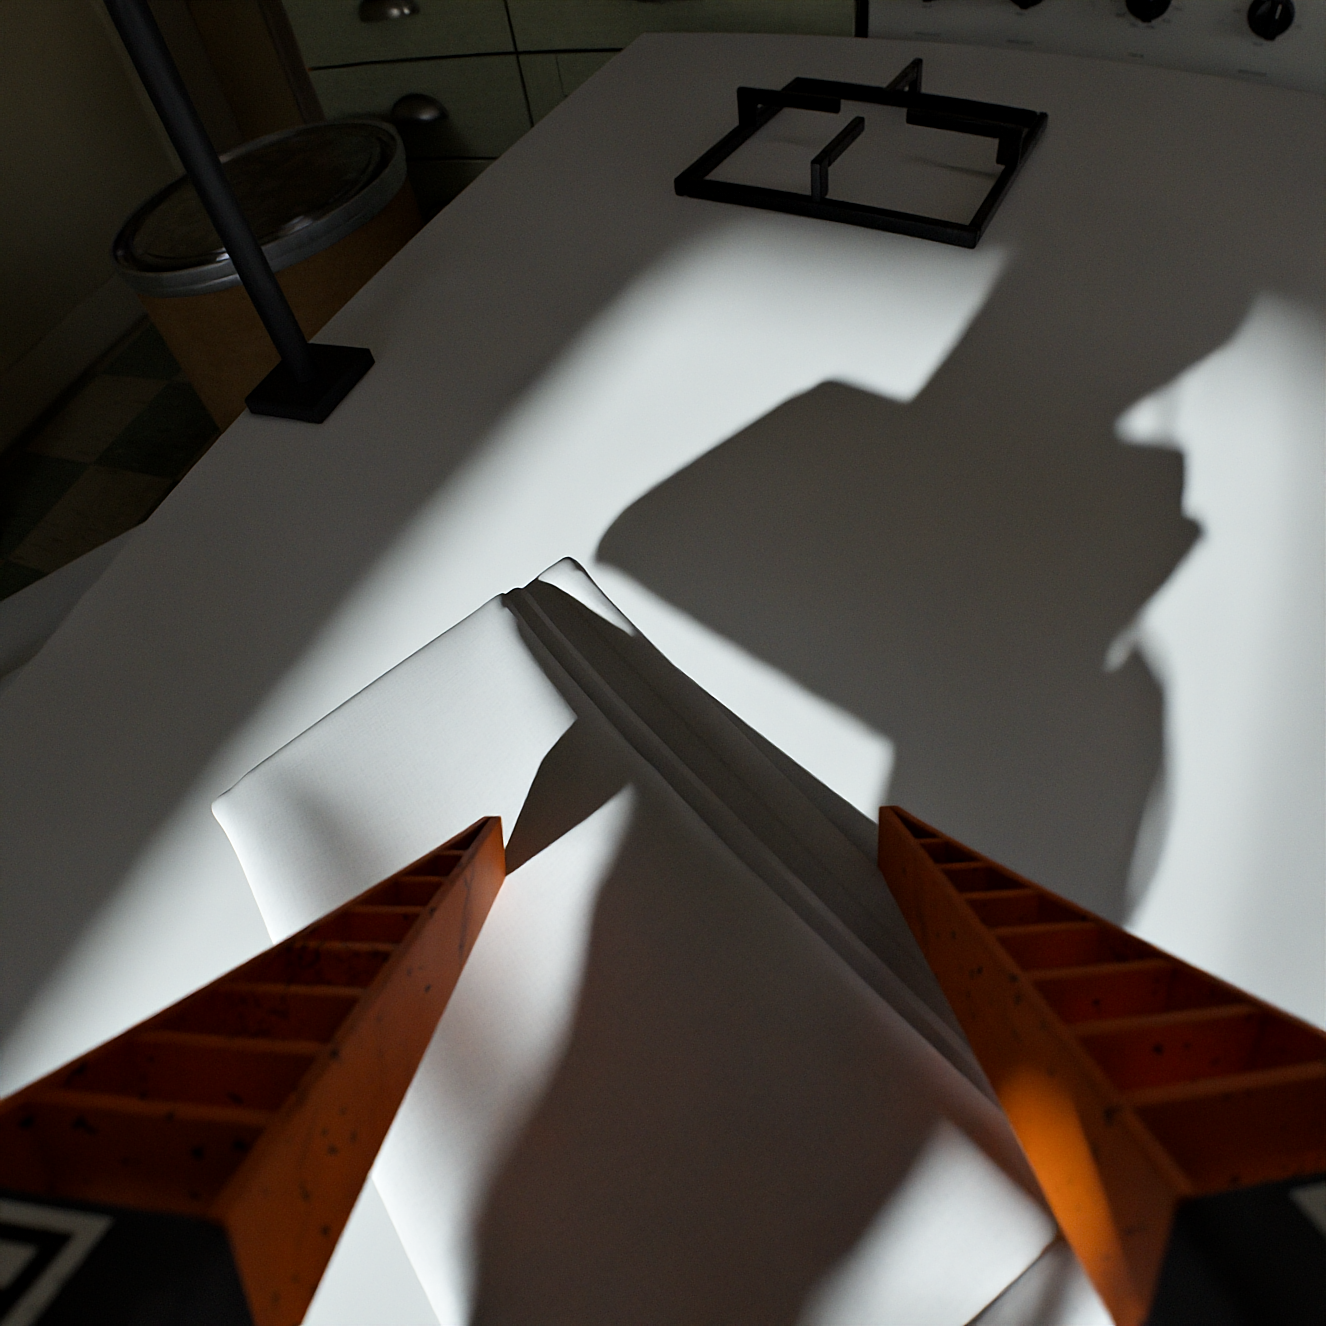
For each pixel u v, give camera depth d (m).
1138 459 0.391
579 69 1.033
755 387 0.448
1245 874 0.273
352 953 0.118
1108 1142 0.076
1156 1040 0.090
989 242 0.514
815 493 0.398
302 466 0.456
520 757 0.204
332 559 0.410
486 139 1.164
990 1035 0.111
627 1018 0.154
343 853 0.201
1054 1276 0.103
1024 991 0.101
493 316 0.519
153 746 0.357
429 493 0.429
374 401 0.482
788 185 0.581
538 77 1.059
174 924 0.306
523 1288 0.121
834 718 0.329
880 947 0.171
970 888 0.146
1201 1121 0.077
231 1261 0.063
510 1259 0.125
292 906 0.191
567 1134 0.142
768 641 0.353
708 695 0.237
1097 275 0.484
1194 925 0.266
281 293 0.444
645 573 0.381
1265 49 0.735
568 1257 0.125
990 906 0.132
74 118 1.826
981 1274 0.107
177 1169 0.078
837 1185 0.123
